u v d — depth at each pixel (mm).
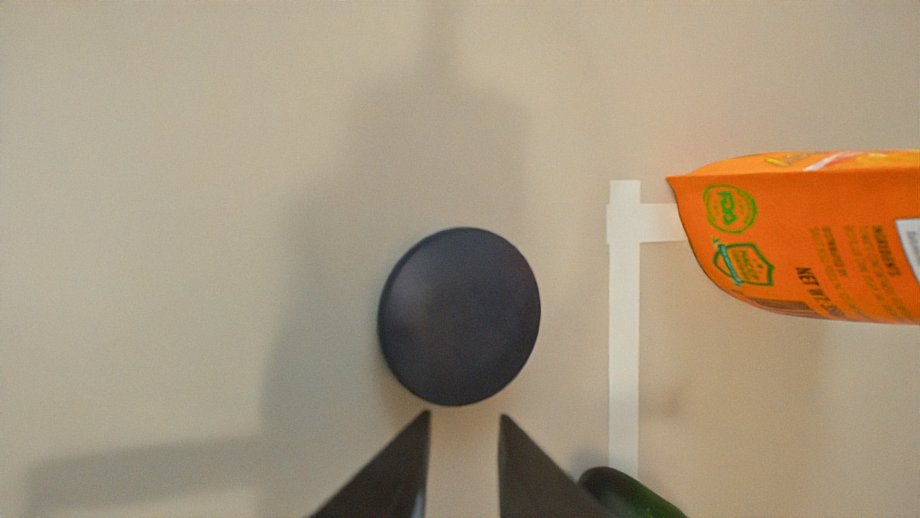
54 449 123
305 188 144
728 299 222
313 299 147
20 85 116
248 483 143
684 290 210
